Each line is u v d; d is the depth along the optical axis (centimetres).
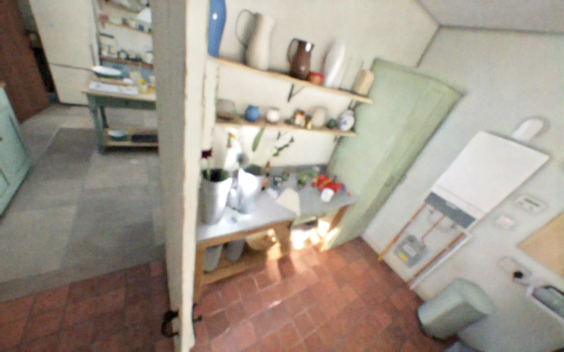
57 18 292.4
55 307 131.6
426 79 142.6
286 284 191.2
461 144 184.6
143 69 381.4
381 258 257.9
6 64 251.8
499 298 172.1
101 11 351.0
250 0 102.9
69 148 261.1
